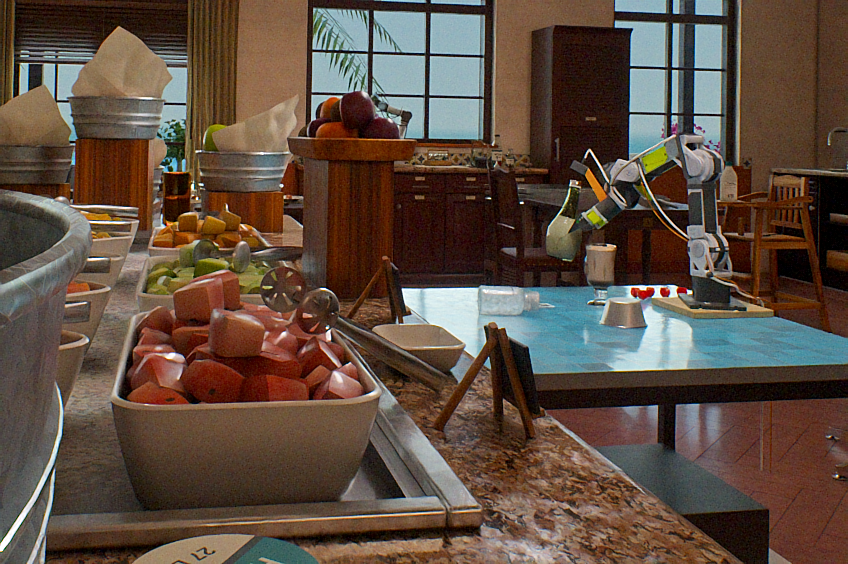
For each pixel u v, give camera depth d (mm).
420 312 2313
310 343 726
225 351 657
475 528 581
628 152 8055
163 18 7914
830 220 7917
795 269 8341
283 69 8049
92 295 1014
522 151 8416
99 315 1029
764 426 4051
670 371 1787
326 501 631
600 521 595
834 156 8656
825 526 3008
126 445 610
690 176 2425
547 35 8056
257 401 626
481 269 7819
